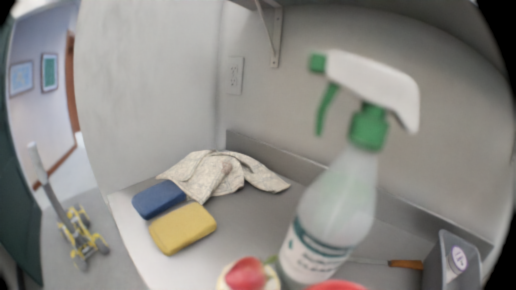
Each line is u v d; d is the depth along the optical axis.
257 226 0.283
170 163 0.507
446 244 0.123
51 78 1.166
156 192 0.305
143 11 0.267
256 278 0.142
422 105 0.195
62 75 1.463
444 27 0.083
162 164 0.485
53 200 0.480
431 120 0.187
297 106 0.385
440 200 0.188
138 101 0.365
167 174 0.365
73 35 1.458
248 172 0.414
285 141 0.435
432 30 0.117
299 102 0.378
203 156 0.428
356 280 0.173
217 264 0.209
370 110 0.101
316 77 0.332
